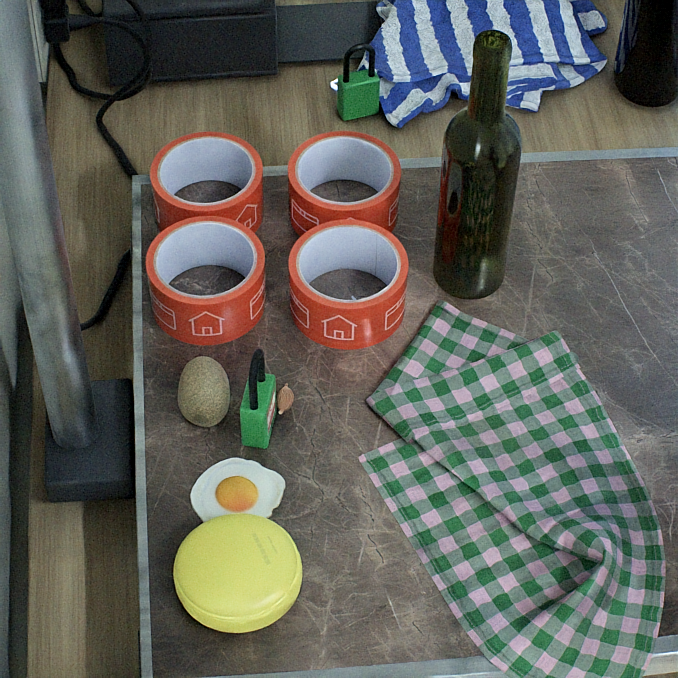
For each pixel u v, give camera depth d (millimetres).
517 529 1119
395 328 1234
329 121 1504
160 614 1071
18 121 925
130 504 1222
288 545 1067
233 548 1060
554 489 1133
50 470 1181
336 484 1144
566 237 1304
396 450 1162
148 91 1530
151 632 1062
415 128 1500
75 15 1335
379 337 1223
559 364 1203
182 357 1217
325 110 1514
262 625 1048
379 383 1203
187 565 1057
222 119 1504
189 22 1474
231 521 1078
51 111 1511
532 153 1370
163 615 1071
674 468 1156
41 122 942
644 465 1158
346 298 1257
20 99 913
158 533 1114
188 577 1051
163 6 1460
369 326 1206
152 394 1193
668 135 1503
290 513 1127
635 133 1503
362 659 1052
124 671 1128
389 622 1071
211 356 1218
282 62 1551
